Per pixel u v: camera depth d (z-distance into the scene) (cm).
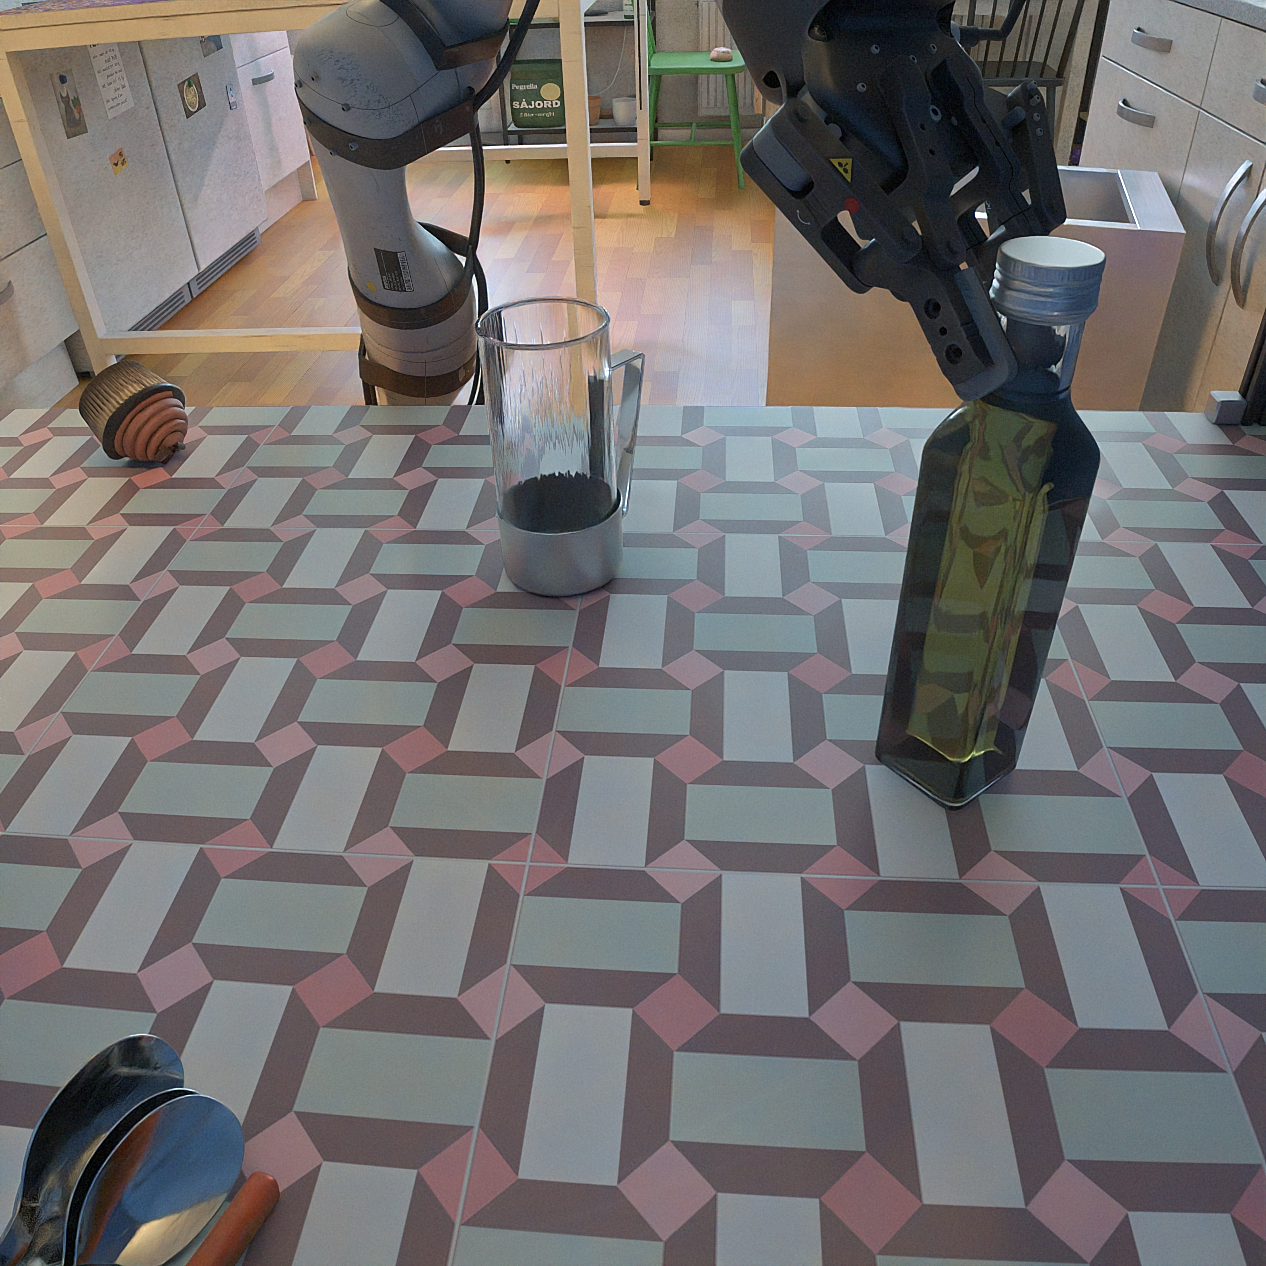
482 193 69.2
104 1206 28.6
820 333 183.3
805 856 40.1
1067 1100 31.7
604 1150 31.2
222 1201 29.8
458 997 35.7
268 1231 29.4
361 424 72.2
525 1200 30.0
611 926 37.8
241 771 45.0
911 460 65.1
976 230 35.1
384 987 36.1
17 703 49.2
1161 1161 30.0
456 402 251.0
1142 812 41.1
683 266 326.4
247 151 340.0
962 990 35.1
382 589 55.8
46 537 61.7
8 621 54.8
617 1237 29.1
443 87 60.0
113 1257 28.2
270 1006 35.6
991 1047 33.3
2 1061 34.0
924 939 36.8
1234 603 52.0
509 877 39.8
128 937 38.1
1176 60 178.1
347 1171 30.9
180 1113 30.2
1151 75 189.3
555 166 440.3
